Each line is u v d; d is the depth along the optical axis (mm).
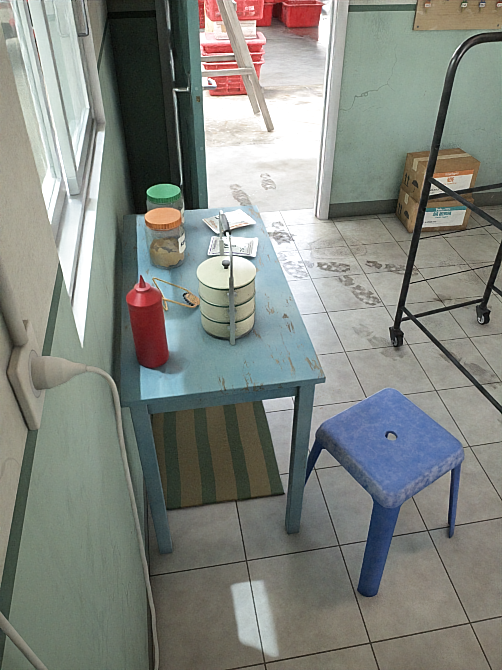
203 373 1298
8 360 524
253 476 1929
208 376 1290
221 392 1260
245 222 1845
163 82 2756
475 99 3106
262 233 1821
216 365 1319
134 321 1229
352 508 1833
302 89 5663
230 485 1899
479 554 1703
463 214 3256
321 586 1627
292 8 8060
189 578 1645
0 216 547
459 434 2081
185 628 1532
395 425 1570
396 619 1551
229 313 1319
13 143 625
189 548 1721
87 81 1735
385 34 2803
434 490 1887
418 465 1460
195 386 1264
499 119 3208
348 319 2636
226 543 1735
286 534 1759
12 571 468
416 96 3038
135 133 2908
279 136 4575
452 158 3120
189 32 1909
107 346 1276
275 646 1495
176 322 1449
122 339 1394
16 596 470
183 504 1838
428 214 3224
